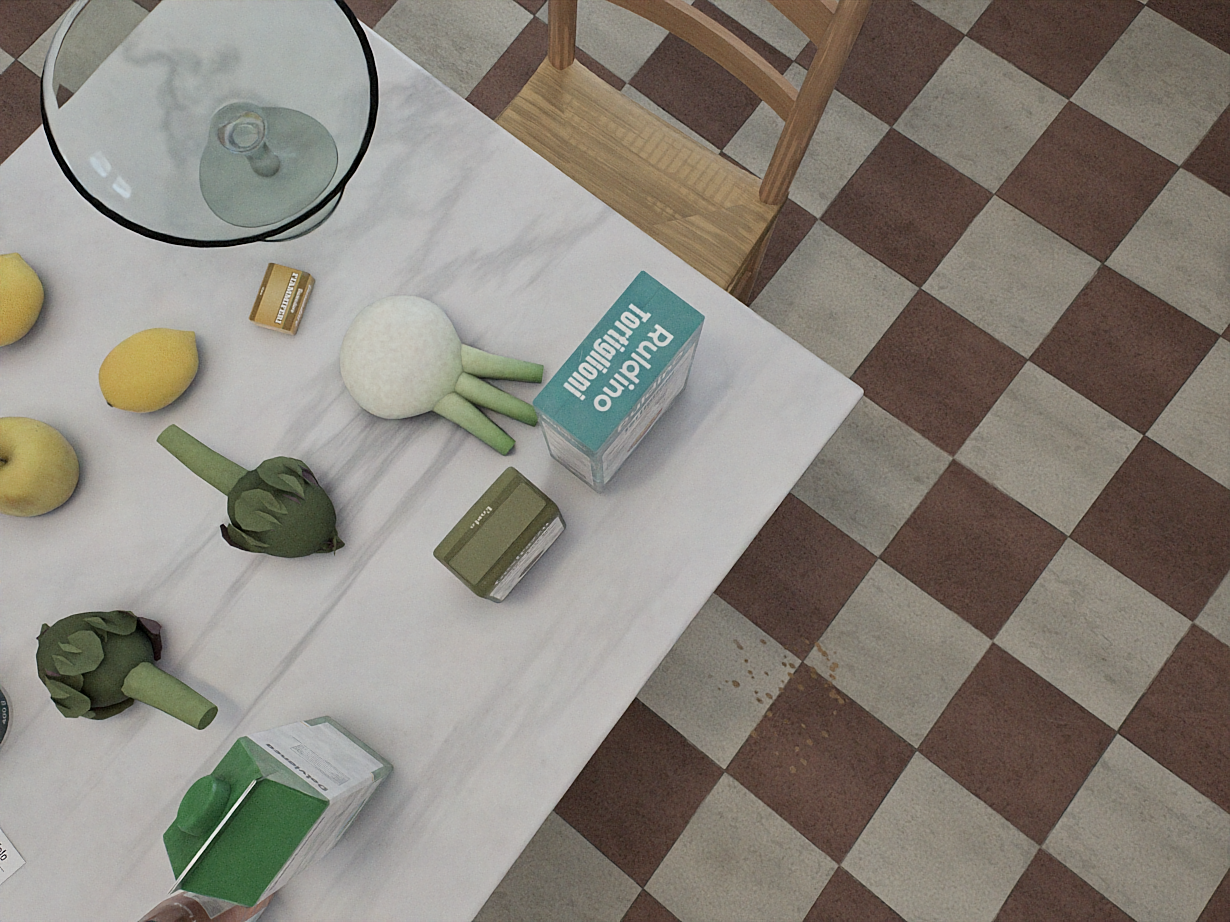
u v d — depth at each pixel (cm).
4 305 83.2
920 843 150.8
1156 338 165.2
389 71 92.3
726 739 153.7
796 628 156.8
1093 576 158.0
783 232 169.7
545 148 123.5
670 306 67.8
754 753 153.3
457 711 81.2
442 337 81.8
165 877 79.3
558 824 151.7
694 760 153.2
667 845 151.0
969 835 150.9
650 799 152.2
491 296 88.1
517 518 70.6
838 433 162.8
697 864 150.4
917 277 167.7
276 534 78.1
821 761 153.0
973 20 176.5
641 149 123.3
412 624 82.6
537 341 87.2
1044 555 158.7
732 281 120.8
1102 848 150.5
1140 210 169.4
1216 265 167.4
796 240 169.3
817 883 149.8
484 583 70.6
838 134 172.9
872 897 149.4
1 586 83.7
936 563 158.5
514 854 79.2
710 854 150.7
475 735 80.9
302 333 87.6
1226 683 154.8
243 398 86.5
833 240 169.2
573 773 80.3
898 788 152.2
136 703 81.8
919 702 154.5
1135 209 169.4
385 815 79.8
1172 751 153.0
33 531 84.5
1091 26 175.8
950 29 176.2
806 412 85.7
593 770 153.1
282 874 63.4
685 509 84.2
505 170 90.4
